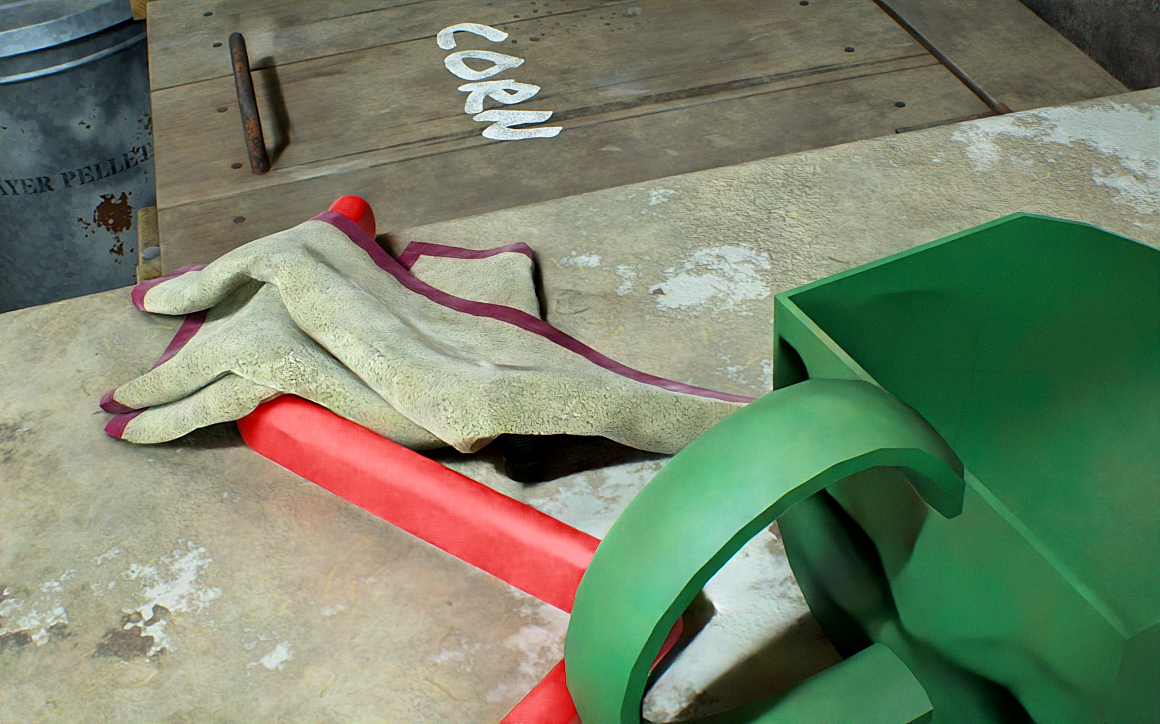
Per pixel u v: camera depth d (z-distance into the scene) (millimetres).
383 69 965
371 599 438
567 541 412
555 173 840
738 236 580
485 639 422
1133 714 297
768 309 540
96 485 488
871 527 367
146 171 1919
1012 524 307
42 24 1721
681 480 306
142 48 1835
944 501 323
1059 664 303
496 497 429
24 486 490
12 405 527
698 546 297
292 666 418
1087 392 451
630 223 593
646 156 848
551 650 417
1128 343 452
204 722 403
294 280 497
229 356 469
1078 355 444
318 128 906
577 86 924
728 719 364
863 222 581
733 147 849
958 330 414
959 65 910
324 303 489
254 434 483
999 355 427
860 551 377
